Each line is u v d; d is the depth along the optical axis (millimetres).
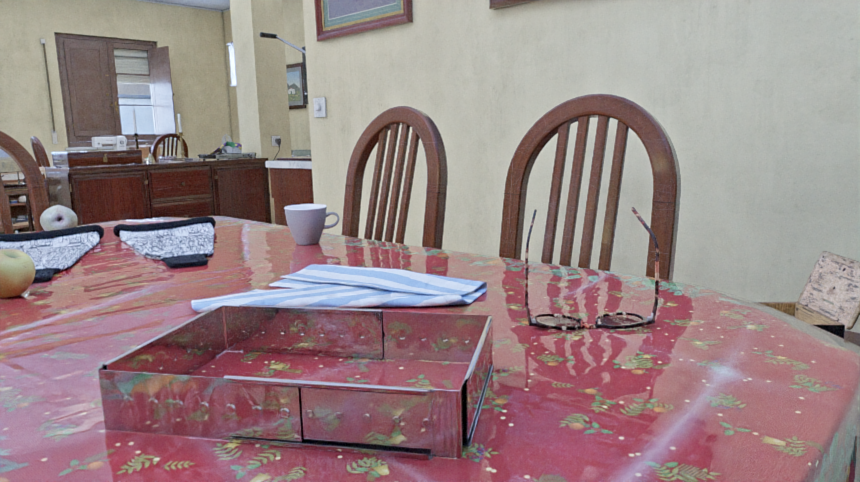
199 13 8311
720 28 1517
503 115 2017
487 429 464
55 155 4151
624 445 435
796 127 1431
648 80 1662
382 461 422
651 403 500
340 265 1063
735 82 1510
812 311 1278
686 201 1634
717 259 1598
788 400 497
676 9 1585
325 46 2625
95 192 4091
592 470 403
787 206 1467
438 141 1264
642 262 1745
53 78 7112
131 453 442
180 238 1350
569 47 1815
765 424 460
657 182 991
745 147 1514
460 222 2216
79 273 1050
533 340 658
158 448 448
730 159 1542
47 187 3863
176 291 908
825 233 1419
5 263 868
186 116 8315
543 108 1906
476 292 850
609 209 1049
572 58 1813
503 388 537
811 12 1380
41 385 570
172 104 7766
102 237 1401
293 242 1307
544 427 465
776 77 1446
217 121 8651
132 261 1146
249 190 4938
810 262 1449
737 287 1572
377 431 430
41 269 1047
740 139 1520
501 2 1921
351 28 2463
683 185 1634
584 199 1848
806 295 1334
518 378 558
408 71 2296
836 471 434
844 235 1393
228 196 4807
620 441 441
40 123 7059
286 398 438
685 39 1579
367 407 428
